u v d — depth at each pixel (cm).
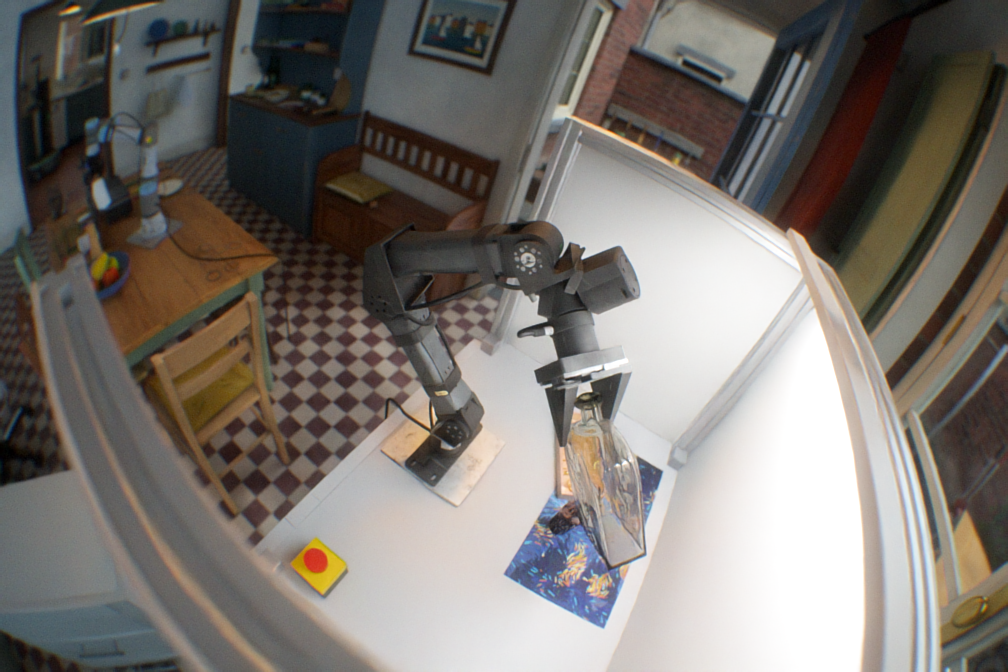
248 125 228.2
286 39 213.4
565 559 72.5
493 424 91.7
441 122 216.7
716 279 78.9
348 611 52.8
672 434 102.9
